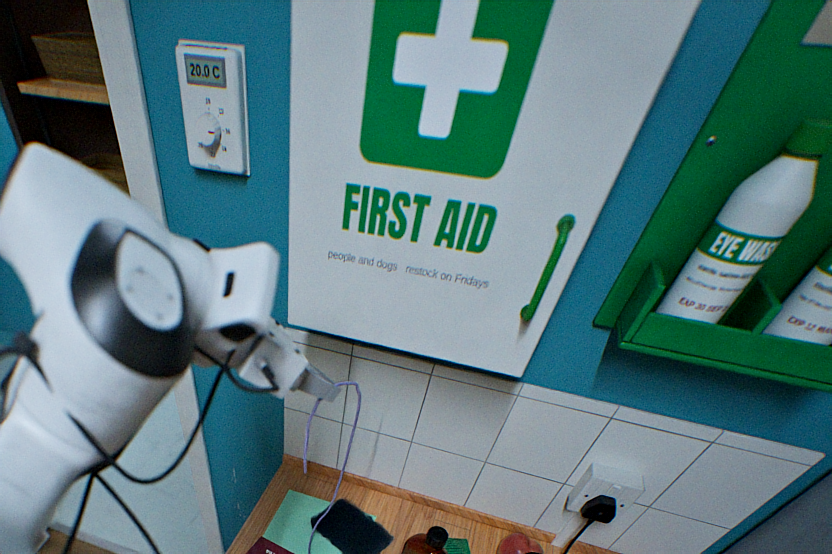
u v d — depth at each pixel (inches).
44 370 11.96
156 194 28.81
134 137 26.83
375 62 17.12
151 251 11.95
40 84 71.01
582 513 31.80
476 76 16.41
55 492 13.04
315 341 32.40
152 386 12.06
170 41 23.36
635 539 34.59
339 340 31.86
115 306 10.65
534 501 35.51
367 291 23.46
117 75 24.84
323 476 41.52
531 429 31.17
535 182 17.93
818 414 24.72
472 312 22.31
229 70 22.61
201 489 51.24
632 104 15.54
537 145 17.15
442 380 30.97
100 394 11.95
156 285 11.65
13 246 11.36
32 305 104.19
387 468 38.70
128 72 24.55
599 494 31.10
